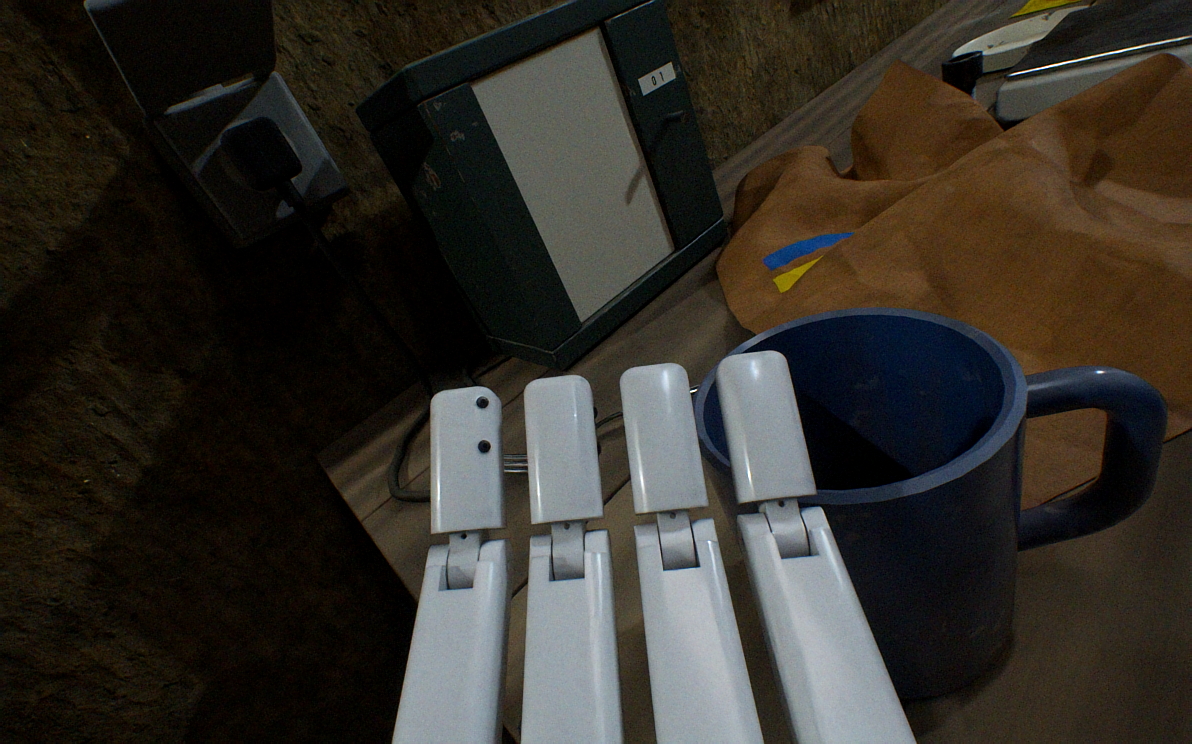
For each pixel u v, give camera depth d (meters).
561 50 0.356
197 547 0.425
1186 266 0.205
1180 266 0.206
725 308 0.389
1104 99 0.274
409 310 0.500
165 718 0.430
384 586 0.531
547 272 0.373
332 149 0.438
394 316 0.493
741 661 0.079
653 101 0.406
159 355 0.390
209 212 0.368
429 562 0.099
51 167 0.341
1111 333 0.215
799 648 0.078
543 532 0.272
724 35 0.694
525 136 0.351
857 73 0.848
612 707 0.077
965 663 0.141
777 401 0.100
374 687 0.542
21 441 0.352
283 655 0.481
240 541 0.443
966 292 0.271
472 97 0.320
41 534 0.366
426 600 0.092
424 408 0.434
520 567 0.258
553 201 0.373
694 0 0.652
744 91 0.736
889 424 0.179
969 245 0.275
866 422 0.184
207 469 0.420
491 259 0.363
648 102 0.404
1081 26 0.447
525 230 0.357
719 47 0.691
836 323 0.167
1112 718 0.134
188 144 0.340
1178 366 0.196
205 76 0.322
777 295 0.369
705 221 0.465
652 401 0.102
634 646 0.201
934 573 0.119
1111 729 0.132
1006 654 0.153
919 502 0.107
